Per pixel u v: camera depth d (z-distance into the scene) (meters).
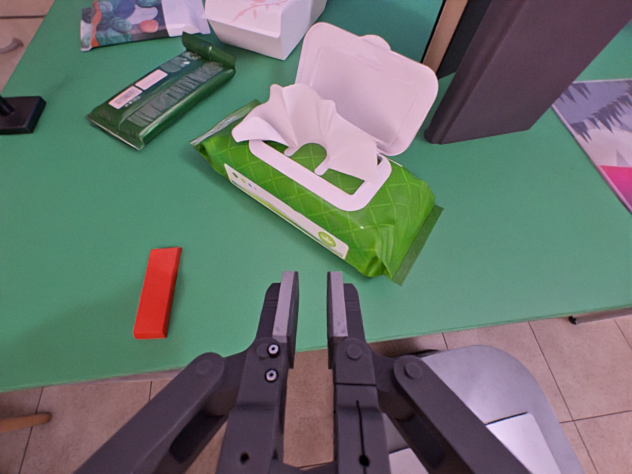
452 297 0.270
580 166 0.353
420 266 0.283
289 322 0.102
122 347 0.240
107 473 0.065
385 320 0.258
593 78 0.440
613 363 0.946
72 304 0.254
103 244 0.282
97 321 0.248
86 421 0.822
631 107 0.406
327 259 0.283
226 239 0.290
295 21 0.414
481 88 0.292
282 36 0.398
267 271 0.275
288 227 0.299
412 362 0.086
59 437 0.802
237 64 0.425
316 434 0.827
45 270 0.268
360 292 0.269
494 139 0.370
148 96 0.355
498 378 0.641
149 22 0.438
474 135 0.361
